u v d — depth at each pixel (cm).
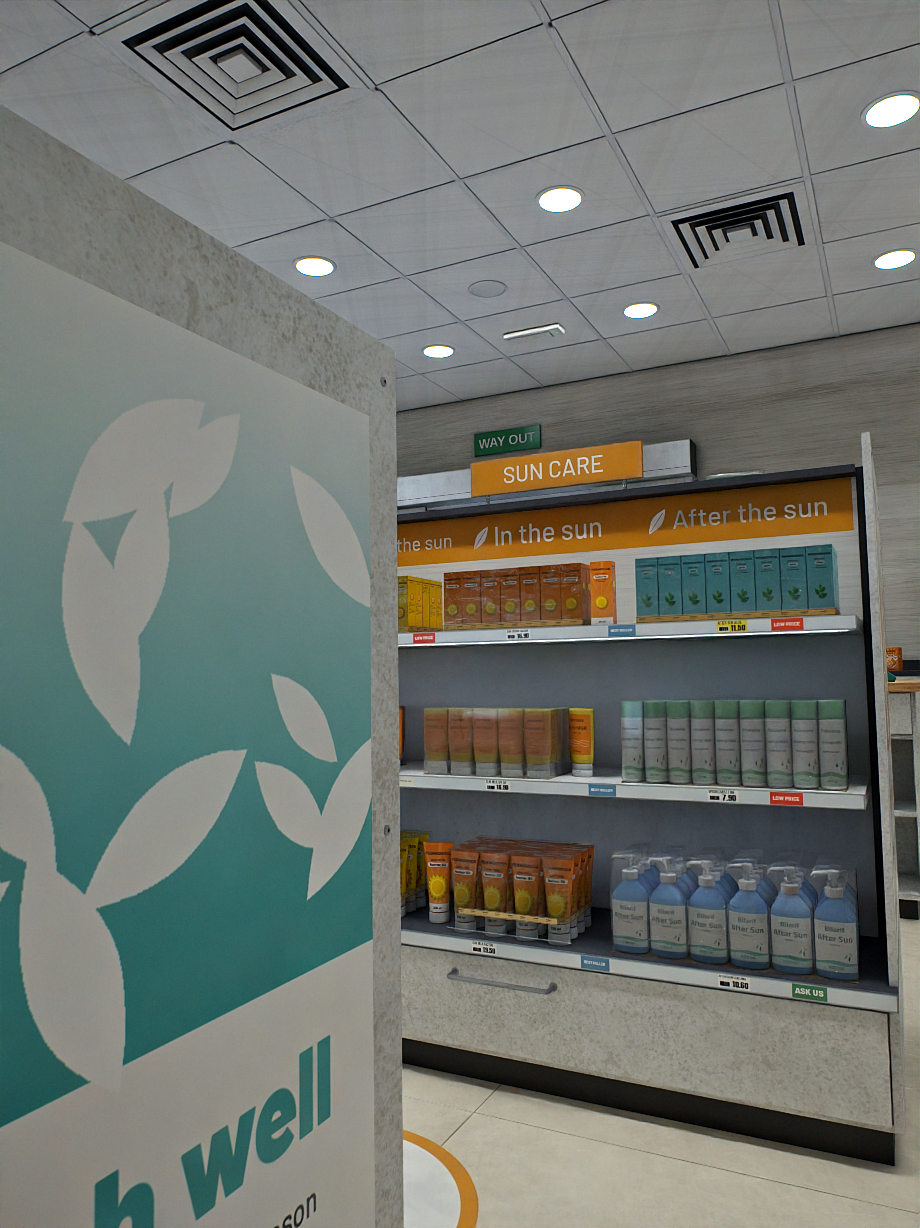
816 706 180.4
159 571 56.4
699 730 184.3
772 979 168.3
